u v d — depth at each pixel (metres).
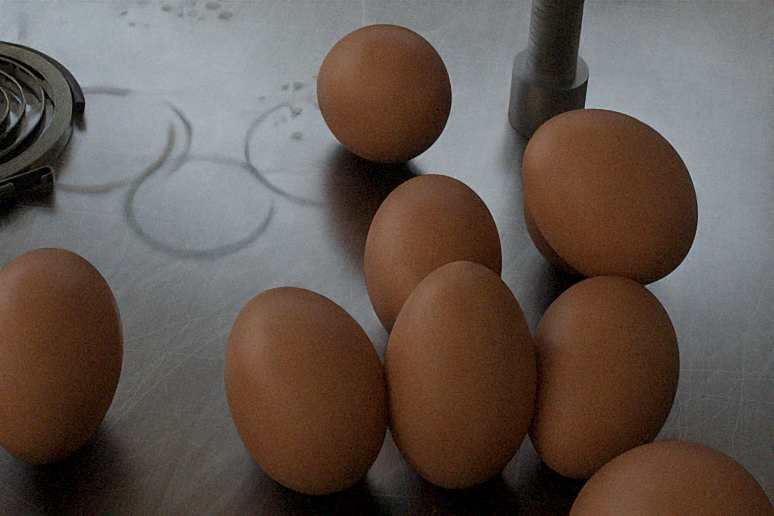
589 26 0.590
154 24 0.577
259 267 0.456
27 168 0.484
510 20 0.591
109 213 0.476
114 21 0.578
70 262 0.384
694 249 0.473
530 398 0.369
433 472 0.369
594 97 0.546
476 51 0.570
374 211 0.483
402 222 0.409
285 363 0.361
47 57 0.542
